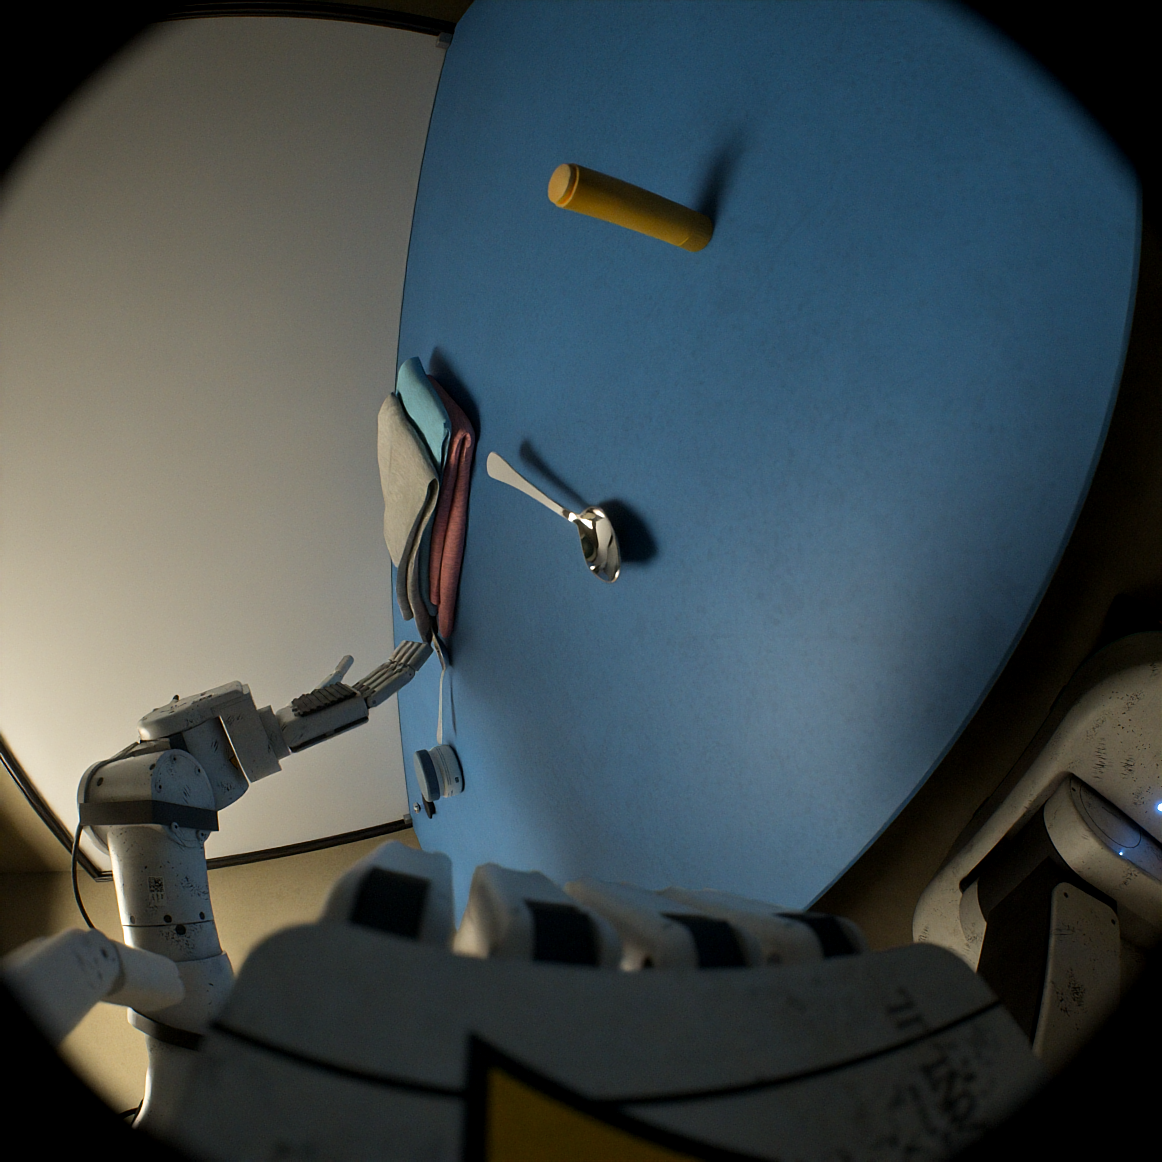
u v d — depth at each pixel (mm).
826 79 90
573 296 232
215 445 529
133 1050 416
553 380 260
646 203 132
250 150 361
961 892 376
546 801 337
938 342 94
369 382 604
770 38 97
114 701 577
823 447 131
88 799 224
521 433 301
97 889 695
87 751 570
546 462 277
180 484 523
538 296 263
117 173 279
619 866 259
